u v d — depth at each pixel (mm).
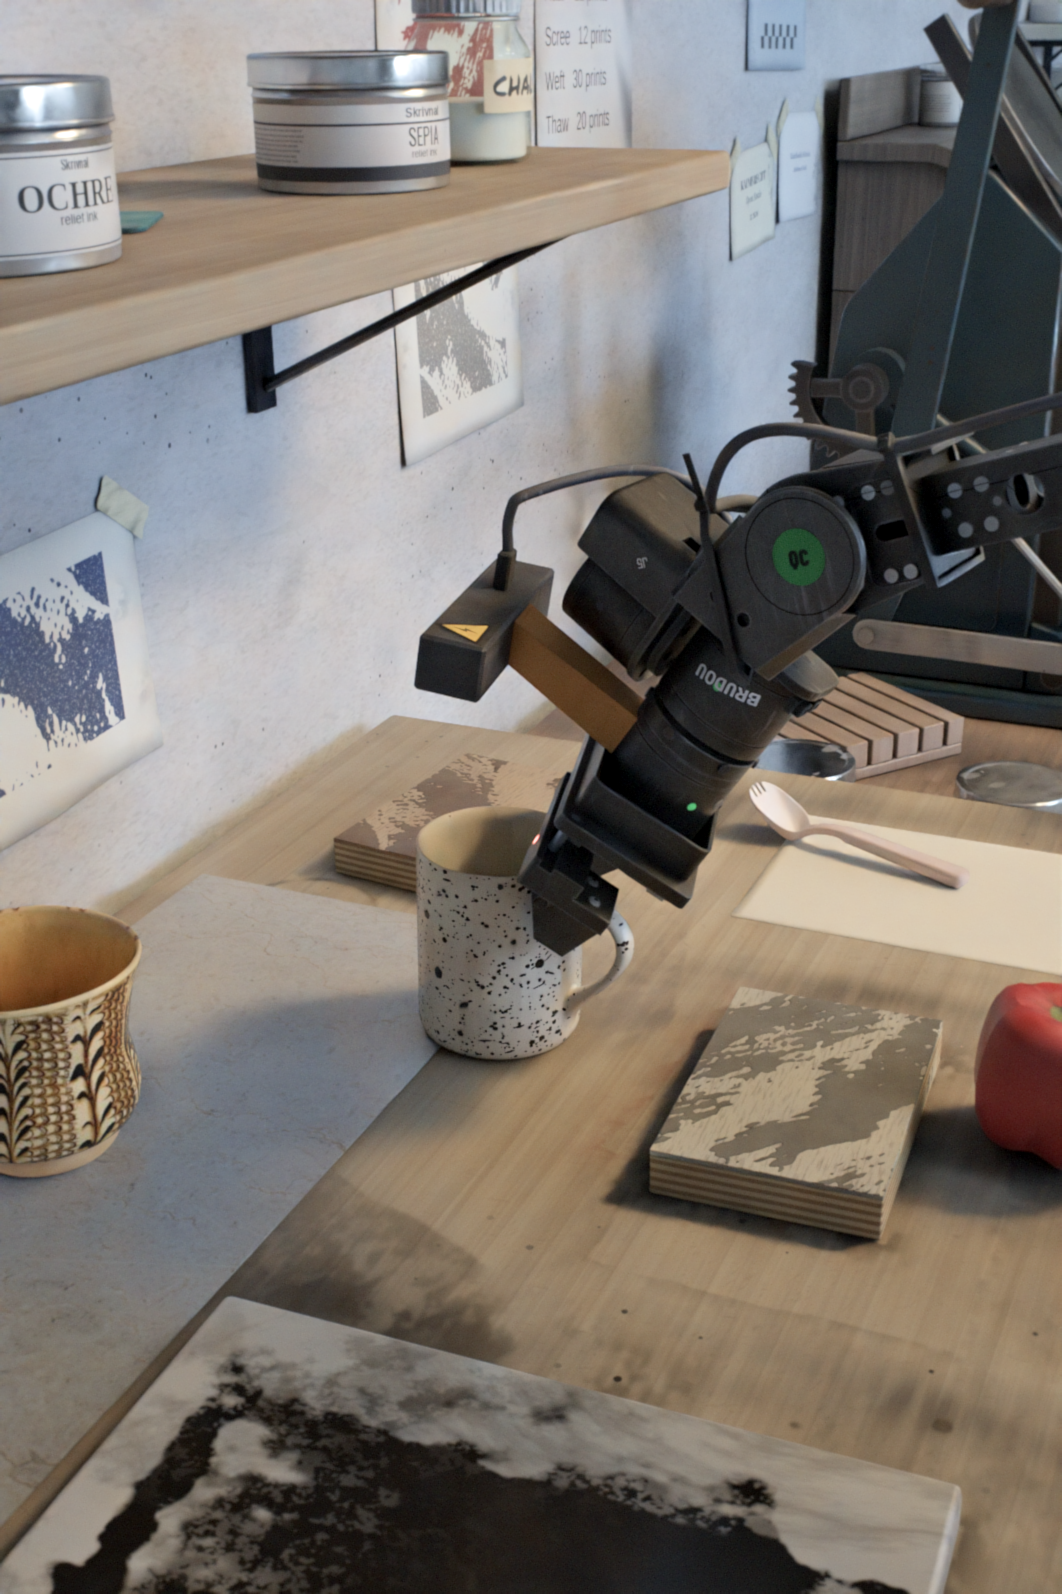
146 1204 793
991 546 1551
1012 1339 709
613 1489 613
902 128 2372
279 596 1207
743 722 808
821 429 710
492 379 1445
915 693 1599
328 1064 895
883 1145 789
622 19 1583
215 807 1173
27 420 950
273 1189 802
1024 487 732
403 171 854
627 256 1681
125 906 1057
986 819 1152
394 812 1117
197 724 1140
